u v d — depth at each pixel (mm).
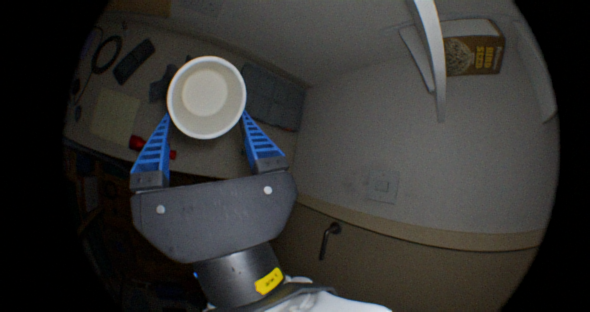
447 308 122
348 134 482
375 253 382
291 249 663
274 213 94
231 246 67
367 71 464
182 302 535
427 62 211
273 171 129
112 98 145
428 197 271
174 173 889
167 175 83
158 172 69
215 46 391
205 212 70
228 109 169
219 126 144
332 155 514
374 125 418
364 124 444
